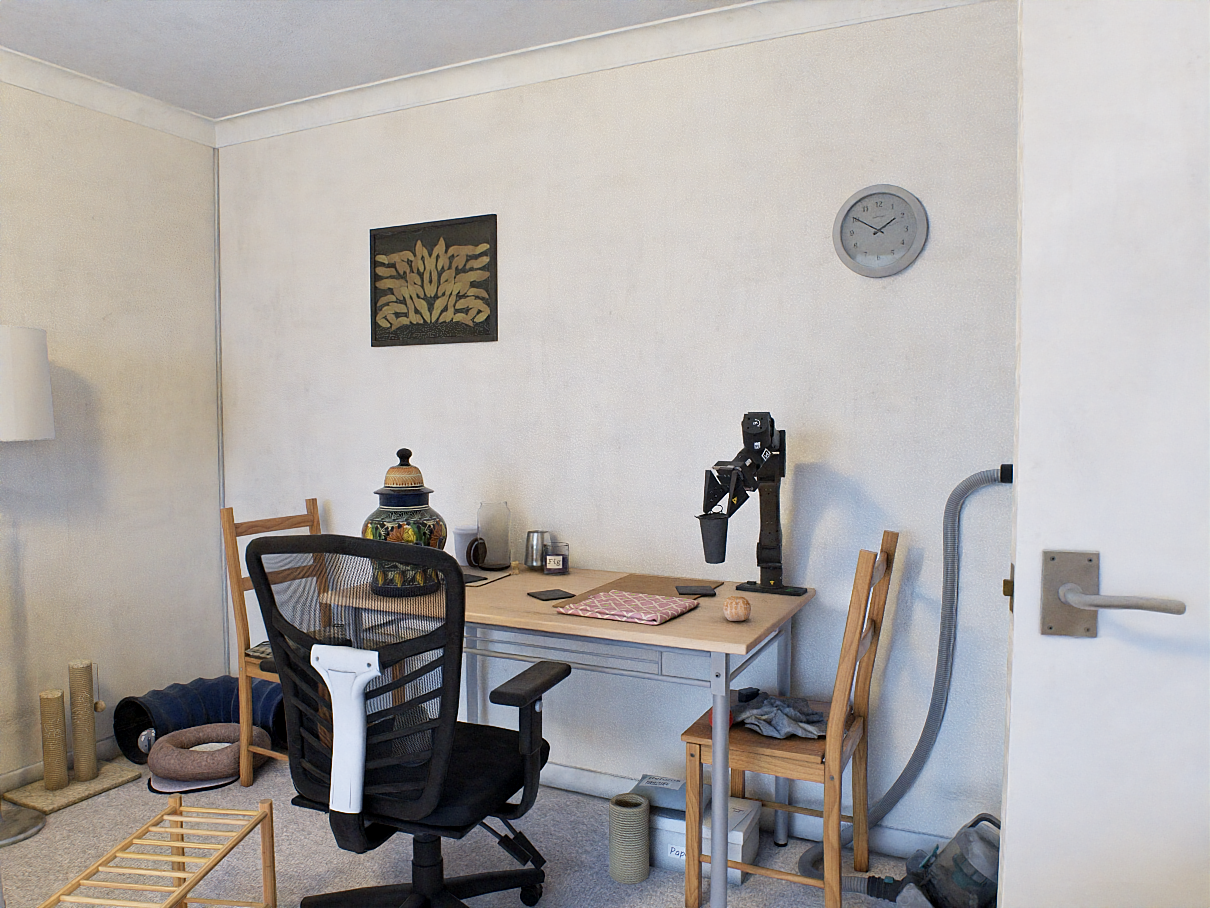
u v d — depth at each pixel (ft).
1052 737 3.477
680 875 7.623
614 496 9.044
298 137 10.706
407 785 5.645
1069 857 3.480
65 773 9.147
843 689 6.452
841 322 7.951
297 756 6.013
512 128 9.363
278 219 10.913
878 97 7.704
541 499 9.427
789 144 8.074
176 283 10.872
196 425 11.200
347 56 9.093
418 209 9.956
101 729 10.064
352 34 8.555
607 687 9.188
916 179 7.602
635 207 8.783
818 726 7.138
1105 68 3.297
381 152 10.151
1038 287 3.408
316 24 8.315
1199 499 3.288
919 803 7.846
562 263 9.176
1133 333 3.322
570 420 9.226
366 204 10.283
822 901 7.181
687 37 8.406
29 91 9.121
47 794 8.955
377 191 10.203
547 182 9.208
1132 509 3.355
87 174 9.758
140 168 10.361
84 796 8.983
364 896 6.588
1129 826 3.412
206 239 11.258
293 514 11.035
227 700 10.579
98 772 9.551
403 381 10.165
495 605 7.392
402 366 10.161
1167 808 3.370
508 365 9.527
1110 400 3.358
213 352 11.411
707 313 8.507
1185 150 3.237
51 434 8.227
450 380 9.873
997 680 7.510
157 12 7.972
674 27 8.366
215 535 11.505
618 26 8.429
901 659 7.860
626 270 8.860
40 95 9.231
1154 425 3.319
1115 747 3.413
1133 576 3.366
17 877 7.425
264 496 11.246
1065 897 3.491
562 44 8.782
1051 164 3.370
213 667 11.507
